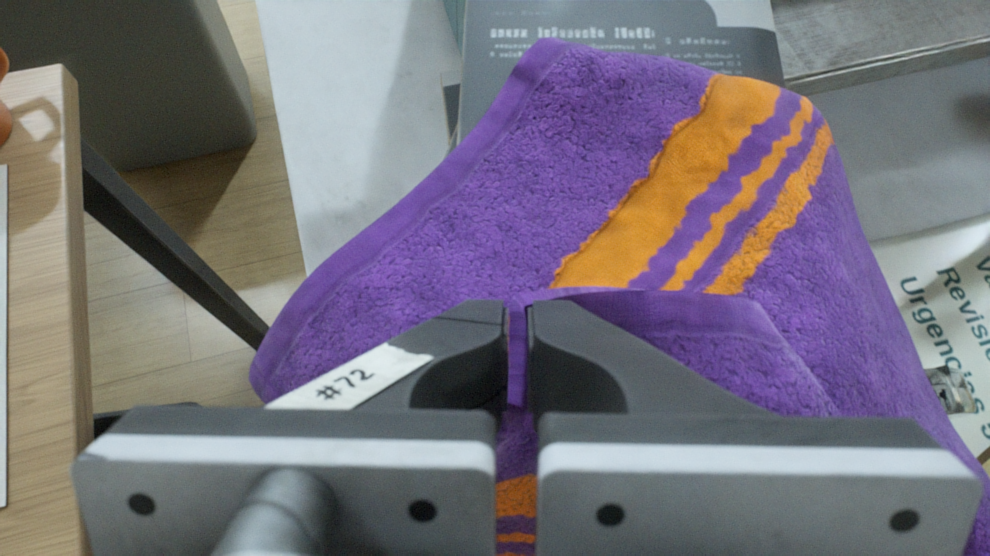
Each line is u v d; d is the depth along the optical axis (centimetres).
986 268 43.3
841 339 16.3
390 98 46.2
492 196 18.7
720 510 6.1
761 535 6.2
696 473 6.0
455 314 12.6
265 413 6.9
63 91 56.9
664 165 18.0
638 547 6.3
